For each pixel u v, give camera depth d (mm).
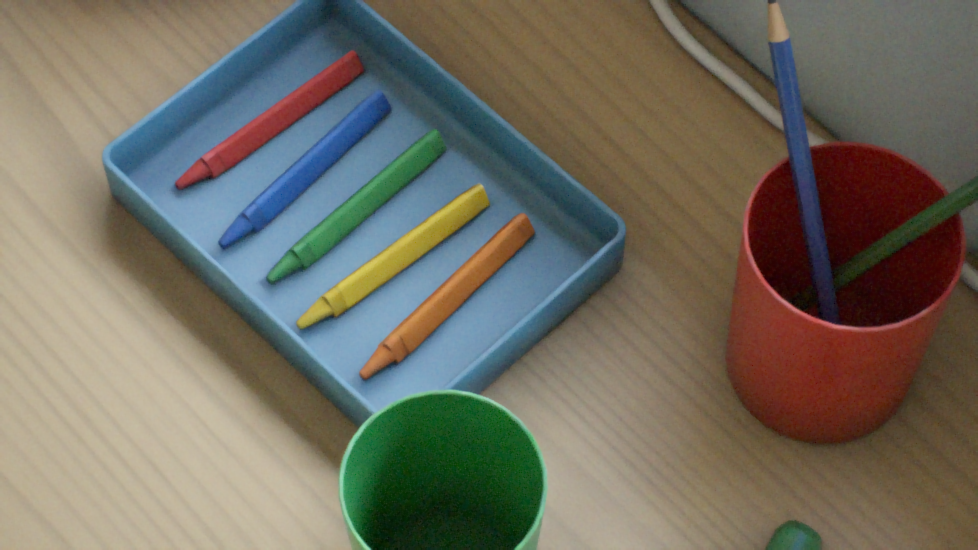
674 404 818
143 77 893
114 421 815
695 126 881
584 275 817
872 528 793
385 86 886
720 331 834
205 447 809
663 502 798
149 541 791
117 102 887
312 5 884
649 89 890
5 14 909
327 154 861
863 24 822
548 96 888
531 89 890
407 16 908
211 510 797
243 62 873
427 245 843
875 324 832
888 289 822
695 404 818
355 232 851
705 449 809
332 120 877
